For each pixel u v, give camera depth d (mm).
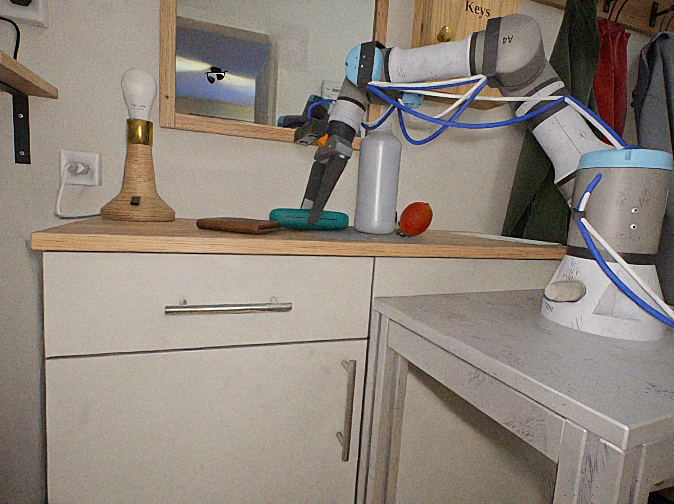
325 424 657
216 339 576
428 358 424
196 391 577
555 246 801
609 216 436
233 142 884
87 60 773
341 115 743
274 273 591
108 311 523
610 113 1122
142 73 701
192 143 856
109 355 534
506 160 1141
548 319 481
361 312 650
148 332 543
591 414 265
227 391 593
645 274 432
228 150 883
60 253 496
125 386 544
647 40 1256
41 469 849
